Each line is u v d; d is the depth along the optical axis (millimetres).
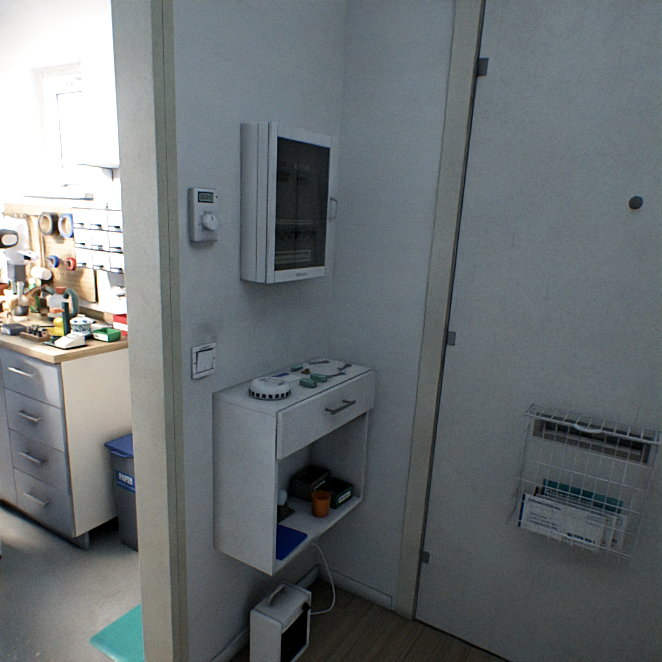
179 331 1347
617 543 1532
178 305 1329
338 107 1743
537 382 1603
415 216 1700
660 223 1361
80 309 2722
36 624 1916
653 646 1580
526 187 1510
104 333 2240
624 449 1527
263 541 1507
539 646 1774
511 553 1759
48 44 2465
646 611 1571
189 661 1639
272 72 1457
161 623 1560
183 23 1192
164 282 1279
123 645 1836
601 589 1627
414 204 1694
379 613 2047
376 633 1949
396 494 1952
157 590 1537
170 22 1159
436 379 1760
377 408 1920
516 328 1604
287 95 1525
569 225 1472
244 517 1529
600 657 1672
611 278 1444
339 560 2162
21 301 2495
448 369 1746
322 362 1839
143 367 1366
